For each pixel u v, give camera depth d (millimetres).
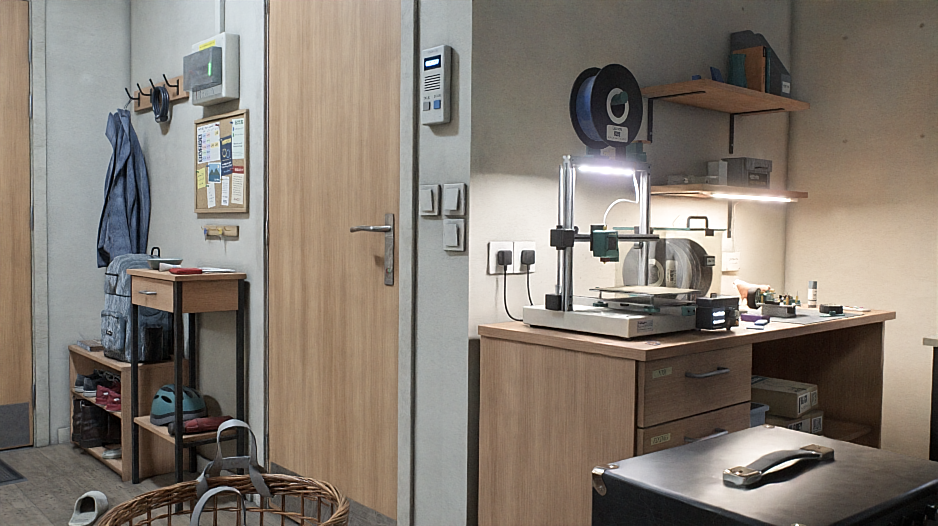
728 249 2875
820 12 3029
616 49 2418
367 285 2414
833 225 3008
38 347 3664
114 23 3842
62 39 3694
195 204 3305
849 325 2306
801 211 3100
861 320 2358
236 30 3029
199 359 3342
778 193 2598
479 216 2078
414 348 2239
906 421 2828
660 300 1936
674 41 2612
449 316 2123
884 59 2860
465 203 2063
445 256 2131
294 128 2724
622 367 1718
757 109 2740
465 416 2082
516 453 1965
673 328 1893
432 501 2192
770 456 1370
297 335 2735
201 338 3323
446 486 2146
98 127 3812
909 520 1281
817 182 3051
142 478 3250
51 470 3339
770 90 2720
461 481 2099
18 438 3635
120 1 3856
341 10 2492
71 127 3734
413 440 2248
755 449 1495
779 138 3086
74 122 3741
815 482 1302
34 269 3643
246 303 3008
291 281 2758
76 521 2727
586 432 1797
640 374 1694
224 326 3155
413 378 2239
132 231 3694
